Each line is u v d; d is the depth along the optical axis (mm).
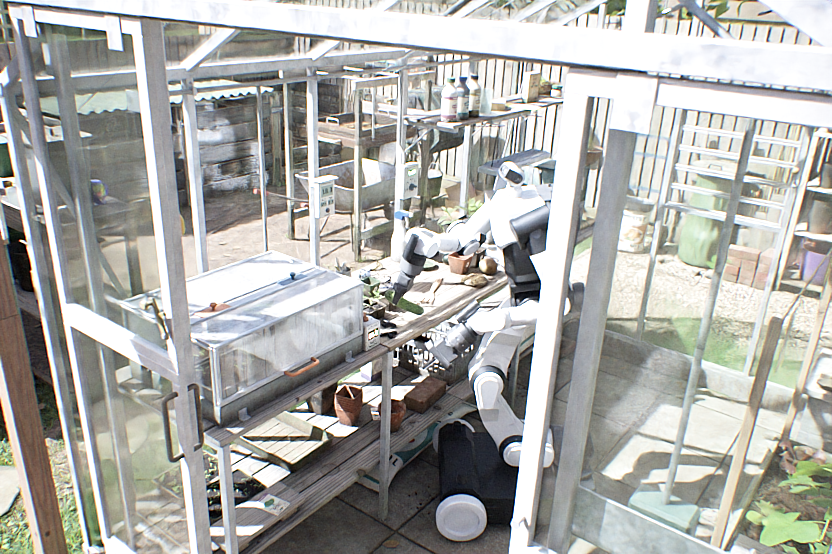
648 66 837
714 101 813
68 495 3051
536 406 1097
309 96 2847
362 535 2883
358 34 1078
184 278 1716
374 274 3290
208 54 2269
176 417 1792
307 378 2404
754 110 791
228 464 2130
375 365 3416
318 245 3105
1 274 2045
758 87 790
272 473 2778
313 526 2919
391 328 2796
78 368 2062
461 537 2855
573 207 961
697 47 799
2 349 2107
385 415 2761
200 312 2230
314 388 2372
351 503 3053
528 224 2359
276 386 2290
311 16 1124
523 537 1196
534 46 915
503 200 2565
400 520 2970
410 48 1095
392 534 2905
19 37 1699
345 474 2790
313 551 2793
